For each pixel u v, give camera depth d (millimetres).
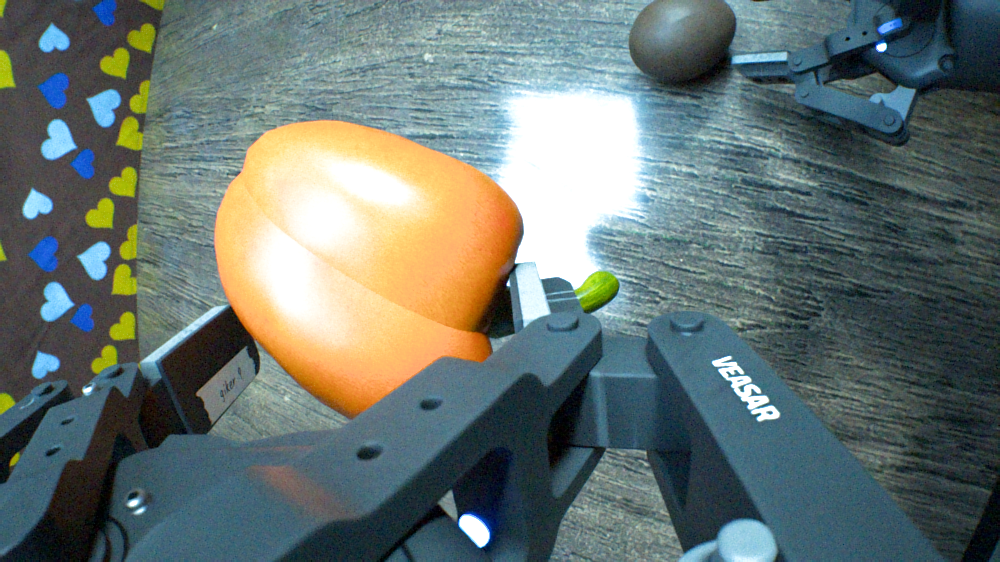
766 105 281
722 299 306
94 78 507
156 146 584
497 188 108
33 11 398
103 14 490
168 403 86
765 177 287
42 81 438
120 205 591
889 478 258
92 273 563
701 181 305
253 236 97
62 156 490
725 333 61
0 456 54
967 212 226
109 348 601
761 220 291
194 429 91
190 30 538
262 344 104
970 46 120
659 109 312
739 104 288
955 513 234
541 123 349
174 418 86
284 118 462
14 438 58
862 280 263
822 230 273
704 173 304
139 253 624
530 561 57
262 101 476
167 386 86
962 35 120
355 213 91
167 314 596
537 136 351
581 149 339
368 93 413
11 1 368
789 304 287
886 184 250
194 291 558
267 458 50
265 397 511
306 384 99
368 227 90
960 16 116
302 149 95
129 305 629
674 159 312
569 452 72
